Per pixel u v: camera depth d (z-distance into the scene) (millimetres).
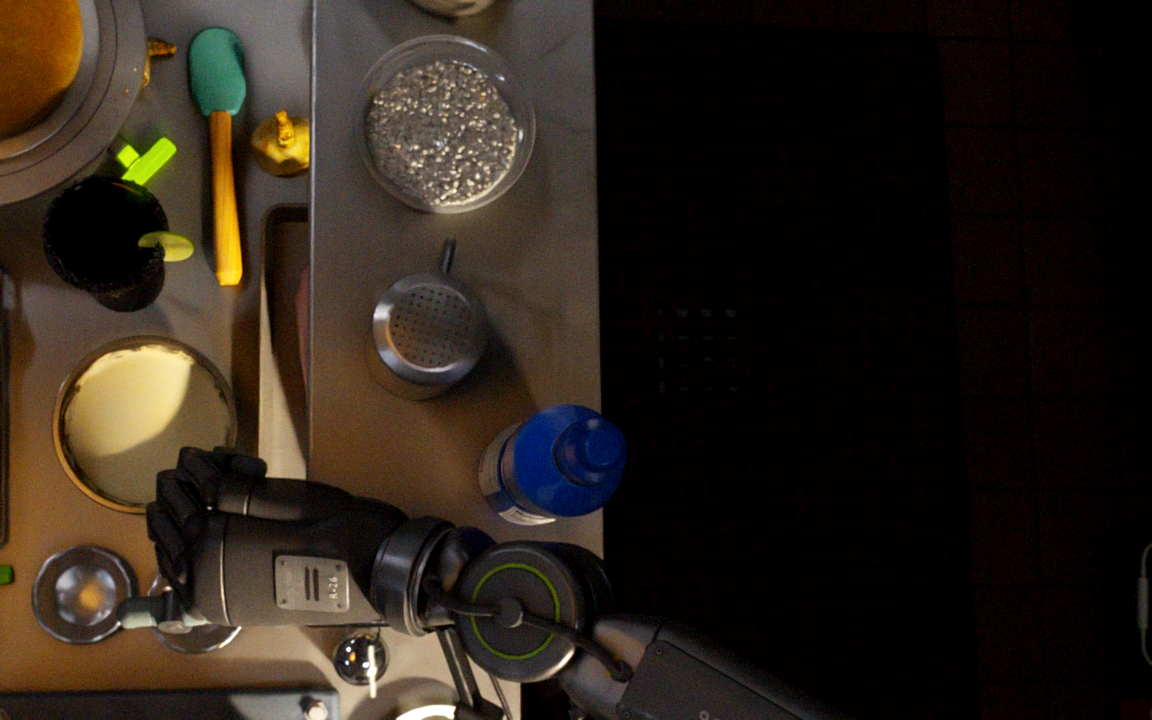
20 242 1333
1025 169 2492
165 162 1362
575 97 1006
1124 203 2510
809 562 2332
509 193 991
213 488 779
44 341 1325
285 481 784
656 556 2297
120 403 1295
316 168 973
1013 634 2380
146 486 1289
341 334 961
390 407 960
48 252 1161
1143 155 2528
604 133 2390
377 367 913
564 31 1012
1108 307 2483
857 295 2403
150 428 1296
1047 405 2441
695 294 2363
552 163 998
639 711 704
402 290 875
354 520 775
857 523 2352
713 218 2384
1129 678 2401
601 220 2356
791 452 2352
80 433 1286
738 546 2333
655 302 2351
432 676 1336
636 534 2297
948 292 2435
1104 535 2426
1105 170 2514
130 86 1251
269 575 780
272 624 799
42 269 1333
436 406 964
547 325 982
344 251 969
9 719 1252
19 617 1291
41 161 1232
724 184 2409
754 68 2429
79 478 1268
